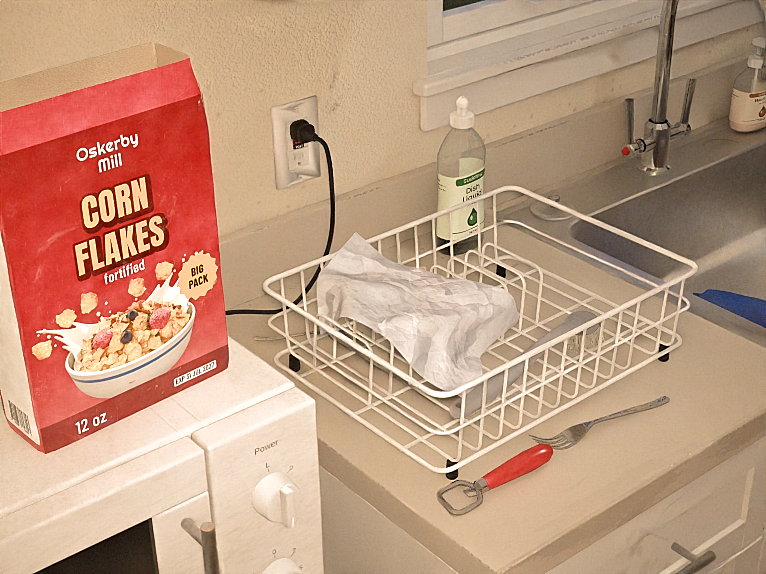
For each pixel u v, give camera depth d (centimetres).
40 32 137.1
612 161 206.0
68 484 99.6
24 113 90.9
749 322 159.9
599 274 172.2
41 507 97.1
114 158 97.0
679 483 136.3
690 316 161.9
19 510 96.8
